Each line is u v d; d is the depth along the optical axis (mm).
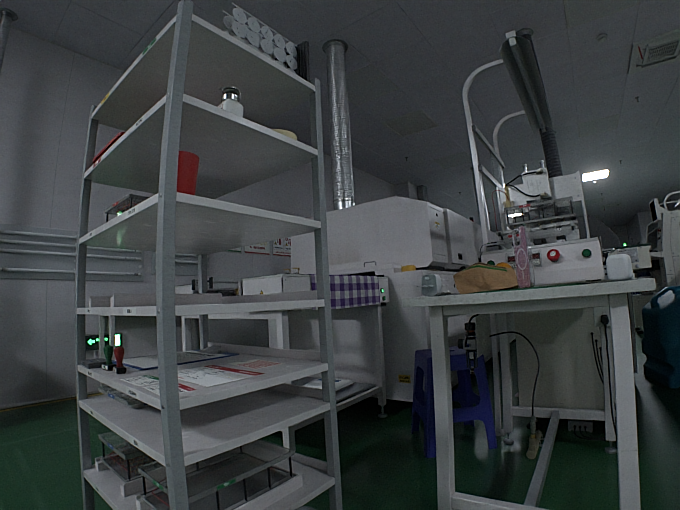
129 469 746
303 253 3127
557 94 4198
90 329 2818
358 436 1835
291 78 906
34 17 2420
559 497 1047
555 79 3861
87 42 2797
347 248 2846
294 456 941
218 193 1212
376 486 1285
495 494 1131
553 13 2802
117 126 1045
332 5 2757
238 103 805
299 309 1710
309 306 849
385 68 3706
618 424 671
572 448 1383
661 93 4033
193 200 630
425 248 2446
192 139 791
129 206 899
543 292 754
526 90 2028
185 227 811
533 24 2962
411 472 1379
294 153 925
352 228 2832
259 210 760
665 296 2146
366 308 2269
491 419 1542
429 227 2440
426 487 1243
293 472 809
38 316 2493
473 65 3654
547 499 1048
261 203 4703
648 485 1021
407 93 4231
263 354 1043
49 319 2558
